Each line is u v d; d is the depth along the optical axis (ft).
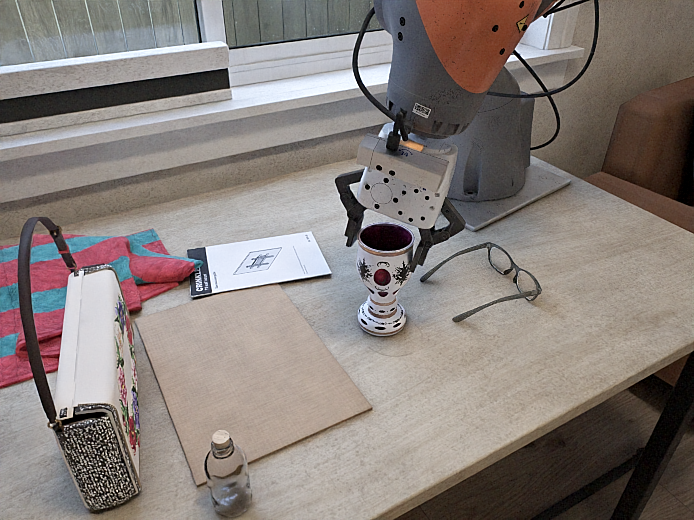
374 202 2.156
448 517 4.375
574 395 2.205
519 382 2.261
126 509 1.796
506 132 3.374
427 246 2.204
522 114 3.645
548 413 2.130
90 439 1.599
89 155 3.311
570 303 2.688
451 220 2.138
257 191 3.645
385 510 1.801
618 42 5.247
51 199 3.378
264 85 3.924
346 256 3.017
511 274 2.885
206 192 3.875
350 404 2.143
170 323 2.530
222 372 2.279
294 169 4.143
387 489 1.860
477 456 1.969
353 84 3.953
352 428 2.067
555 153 5.602
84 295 2.055
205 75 3.518
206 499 1.827
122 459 1.713
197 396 2.172
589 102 5.472
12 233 3.363
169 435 2.037
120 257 2.746
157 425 2.074
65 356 1.793
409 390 2.223
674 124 4.650
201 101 3.570
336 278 2.849
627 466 4.656
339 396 2.176
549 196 3.606
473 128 3.322
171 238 3.160
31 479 1.885
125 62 3.230
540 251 3.067
